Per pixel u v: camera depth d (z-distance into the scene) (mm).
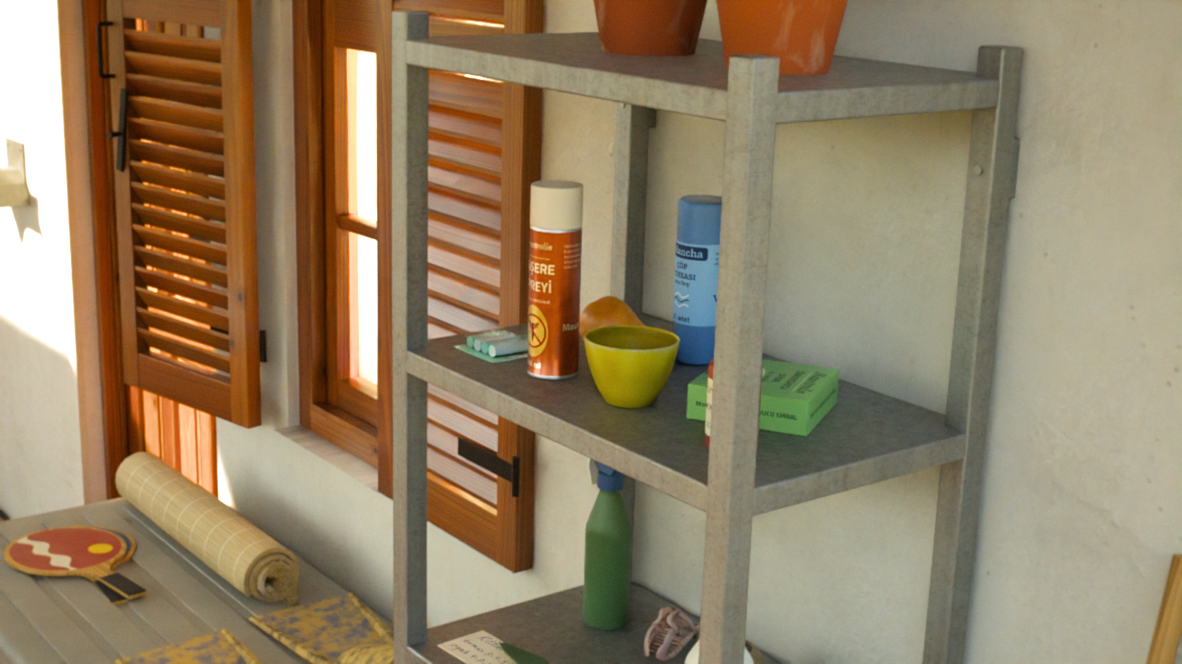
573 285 1744
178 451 3796
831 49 1523
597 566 2003
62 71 3770
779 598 1957
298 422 3027
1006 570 1664
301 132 2861
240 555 2710
